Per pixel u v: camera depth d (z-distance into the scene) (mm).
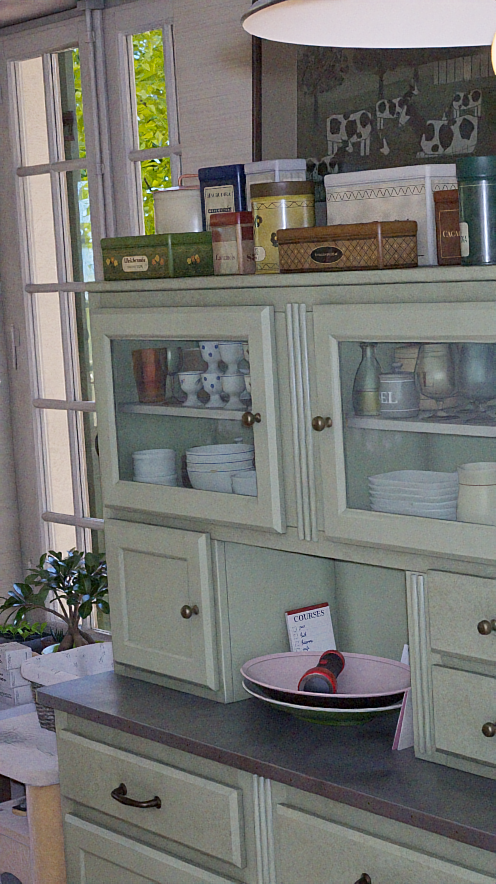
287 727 2984
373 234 2715
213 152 3493
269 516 2955
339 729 2953
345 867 2668
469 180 2592
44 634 4516
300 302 2857
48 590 4292
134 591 3328
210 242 3213
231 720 3049
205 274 3210
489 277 2505
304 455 2889
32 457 4493
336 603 3318
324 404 2806
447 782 2631
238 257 3052
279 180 3115
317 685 2960
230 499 3041
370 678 3101
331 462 2809
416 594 2714
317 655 3189
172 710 3139
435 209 2741
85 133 4121
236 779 2906
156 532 3233
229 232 3068
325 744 2869
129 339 3242
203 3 3462
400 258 2733
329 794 2667
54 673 3615
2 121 4416
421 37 1063
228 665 3156
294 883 2777
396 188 2837
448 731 2664
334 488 2811
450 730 2660
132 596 3335
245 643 3179
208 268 3213
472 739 2624
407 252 2741
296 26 992
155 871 3100
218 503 3067
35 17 4259
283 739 2912
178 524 3210
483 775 2645
